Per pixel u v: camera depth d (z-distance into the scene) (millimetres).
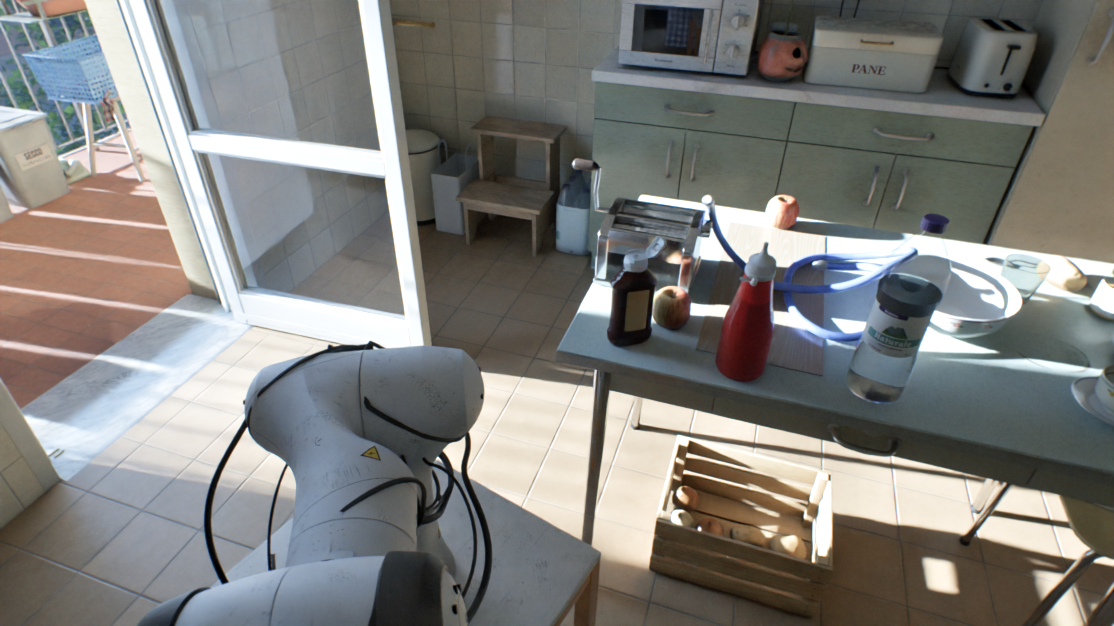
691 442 1808
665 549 1635
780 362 1180
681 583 1682
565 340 1232
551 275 2886
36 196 3382
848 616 1613
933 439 1048
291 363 710
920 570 1716
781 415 1204
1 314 2629
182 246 2597
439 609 417
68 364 2379
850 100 2136
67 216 3321
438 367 709
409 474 632
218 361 2396
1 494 1792
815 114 2226
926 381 1142
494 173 3218
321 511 564
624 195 2621
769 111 2269
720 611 1621
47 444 2056
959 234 2283
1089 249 2147
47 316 2619
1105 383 1051
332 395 676
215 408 2197
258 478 1955
